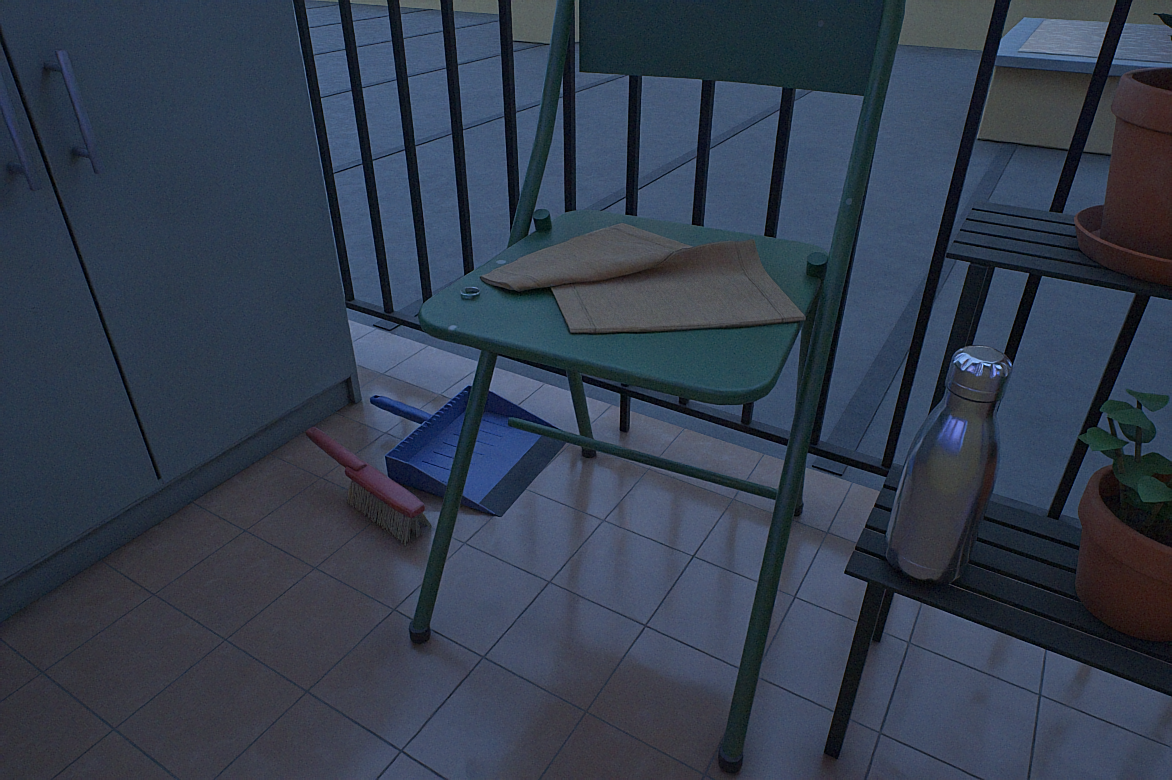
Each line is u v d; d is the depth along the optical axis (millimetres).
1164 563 610
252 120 1137
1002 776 851
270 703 930
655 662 979
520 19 5287
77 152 937
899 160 2886
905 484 694
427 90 3985
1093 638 671
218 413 1224
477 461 1326
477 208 2443
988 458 646
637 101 1108
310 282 1311
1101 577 667
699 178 1109
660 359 708
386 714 917
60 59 868
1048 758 868
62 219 953
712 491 1263
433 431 1379
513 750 878
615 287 830
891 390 1527
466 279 860
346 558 1136
